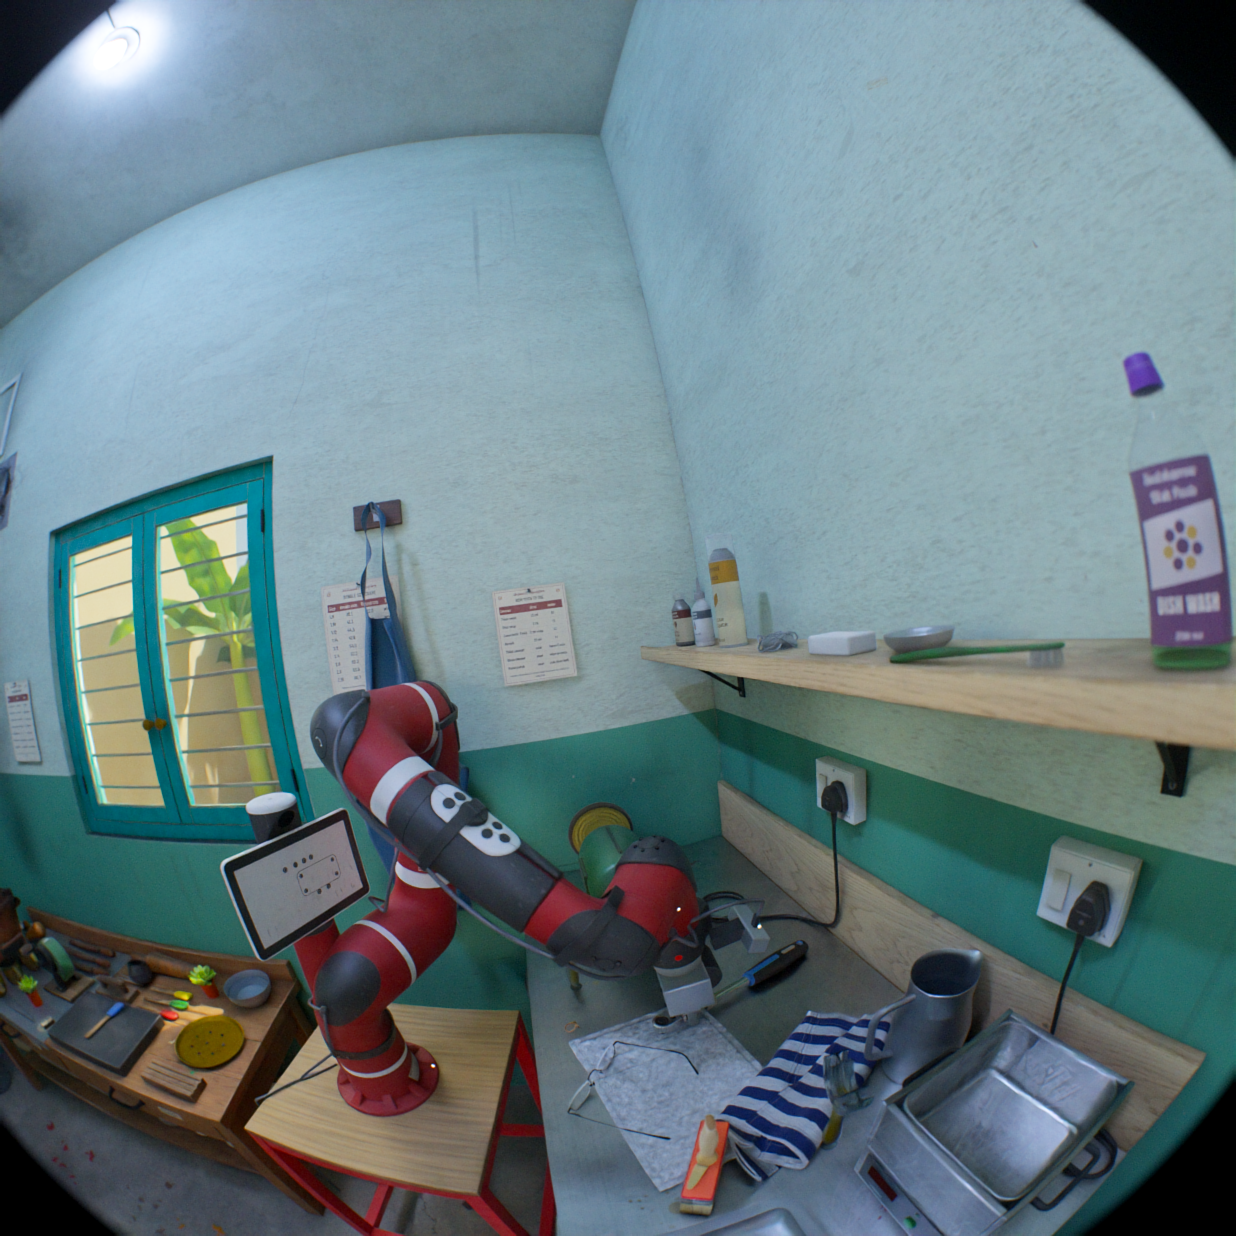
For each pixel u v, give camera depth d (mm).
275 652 1021
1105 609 252
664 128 771
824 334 555
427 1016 760
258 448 993
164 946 834
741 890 885
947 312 347
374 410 1054
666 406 1190
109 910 806
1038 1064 168
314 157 976
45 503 815
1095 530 252
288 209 993
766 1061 423
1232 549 119
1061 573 296
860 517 579
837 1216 155
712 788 1177
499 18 602
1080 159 112
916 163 284
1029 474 313
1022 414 303
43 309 740
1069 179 136
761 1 285
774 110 435
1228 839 101
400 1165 355
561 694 1117
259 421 994
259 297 986
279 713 1017
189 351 941
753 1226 173
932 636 382
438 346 1087
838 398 567
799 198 490
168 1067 420
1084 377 223
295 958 950
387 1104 479
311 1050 591
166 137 525
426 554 1071
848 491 593
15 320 683
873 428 516
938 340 374
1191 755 157
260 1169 365
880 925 541
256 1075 583
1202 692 91
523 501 1116
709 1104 368
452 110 967
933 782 482
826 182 426
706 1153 240
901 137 278
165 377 925
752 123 497
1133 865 189
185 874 898
